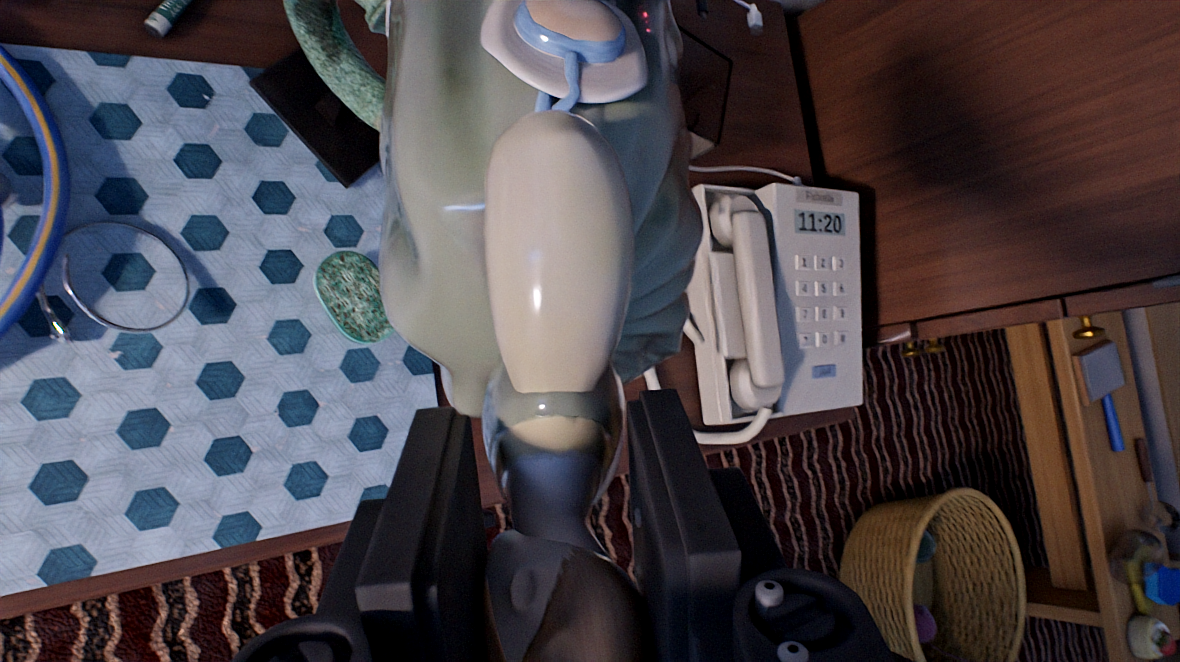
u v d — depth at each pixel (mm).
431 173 124
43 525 358
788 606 68
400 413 465
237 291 423
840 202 655
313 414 436
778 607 68
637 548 107
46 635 750
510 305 94
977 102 641
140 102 409
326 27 392
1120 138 553
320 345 444
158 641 804
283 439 425
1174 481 2038
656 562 82
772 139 703
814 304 635
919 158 690
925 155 685
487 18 131
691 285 606
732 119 676
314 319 444
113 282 390
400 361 470
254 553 410
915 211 698
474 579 97
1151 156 538
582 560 97
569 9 126
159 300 400
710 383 590
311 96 457
